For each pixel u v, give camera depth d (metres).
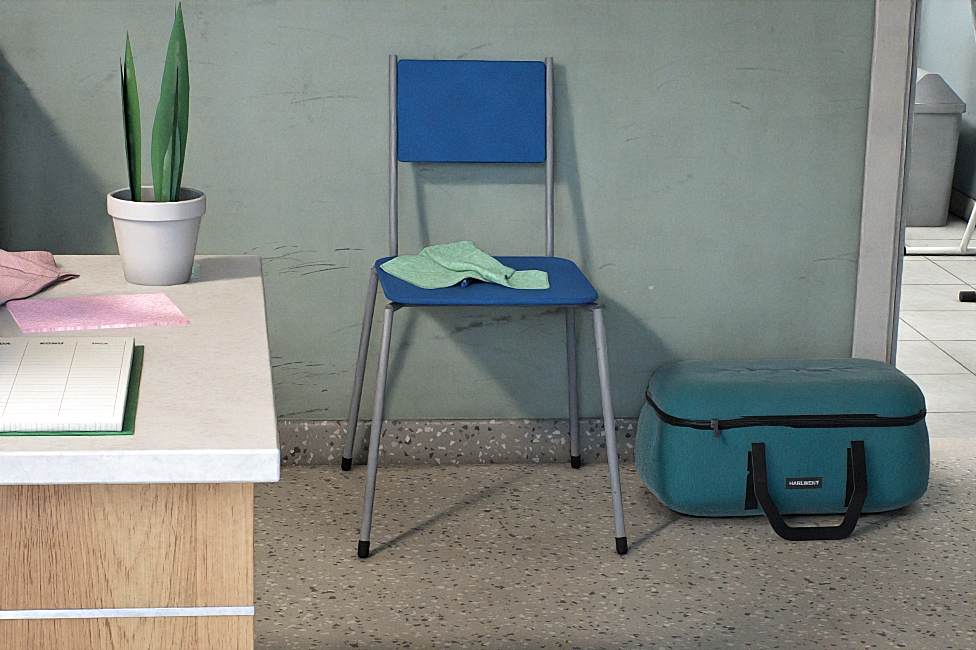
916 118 6.892
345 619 3.485
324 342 4.249
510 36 4.151
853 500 3.955
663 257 4.291
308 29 4.102
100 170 4.117
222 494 1.935
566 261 4.087
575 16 4.157
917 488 4.045
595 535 3.924
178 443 1.827
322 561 3.750
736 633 3.471
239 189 4.158
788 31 4.213
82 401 1.901
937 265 6.394
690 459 3.964
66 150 4.101
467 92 4.109
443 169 4.196
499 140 4.117
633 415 4.361
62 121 4.087
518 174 4.216
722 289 4.321
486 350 4.293
